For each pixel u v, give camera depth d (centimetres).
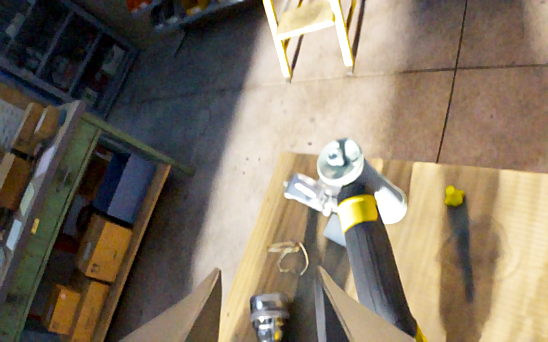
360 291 29.7
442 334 34.8
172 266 211.9
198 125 254.6
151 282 220.0
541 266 30.9
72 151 178.5
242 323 52.8
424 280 38.4
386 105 155.8
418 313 37.3
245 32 264.7
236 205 195.3
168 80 323.3
